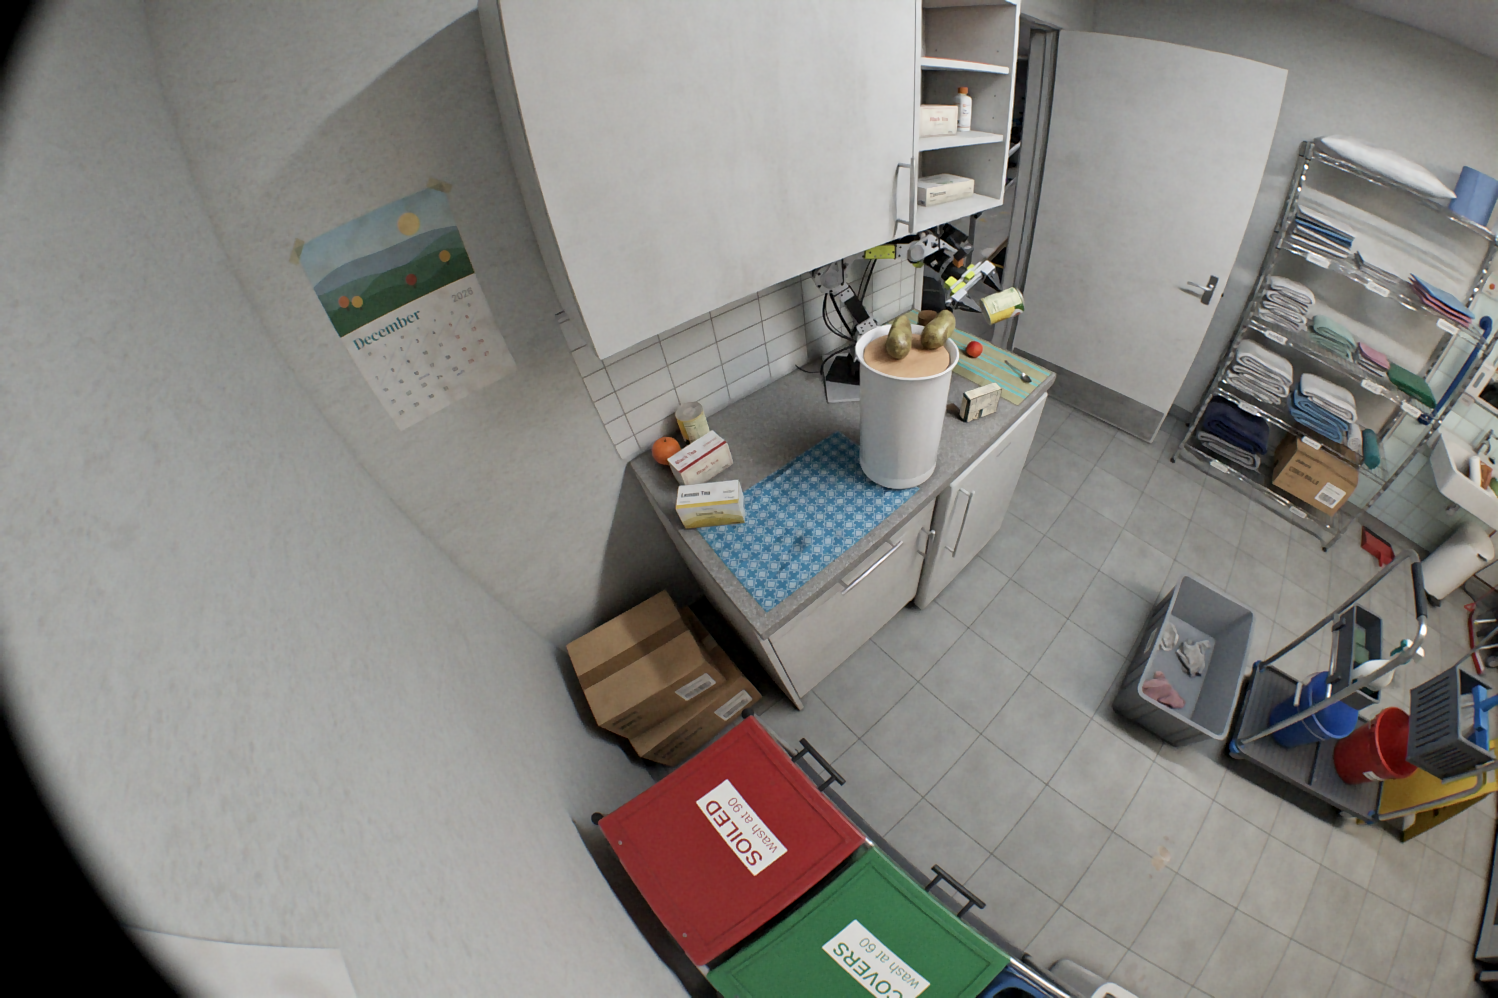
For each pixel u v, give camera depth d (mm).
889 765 1205
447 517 807
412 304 609
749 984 314
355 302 524
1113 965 563
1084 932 676
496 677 702
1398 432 1382
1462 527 1056
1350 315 1454
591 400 990
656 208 590
